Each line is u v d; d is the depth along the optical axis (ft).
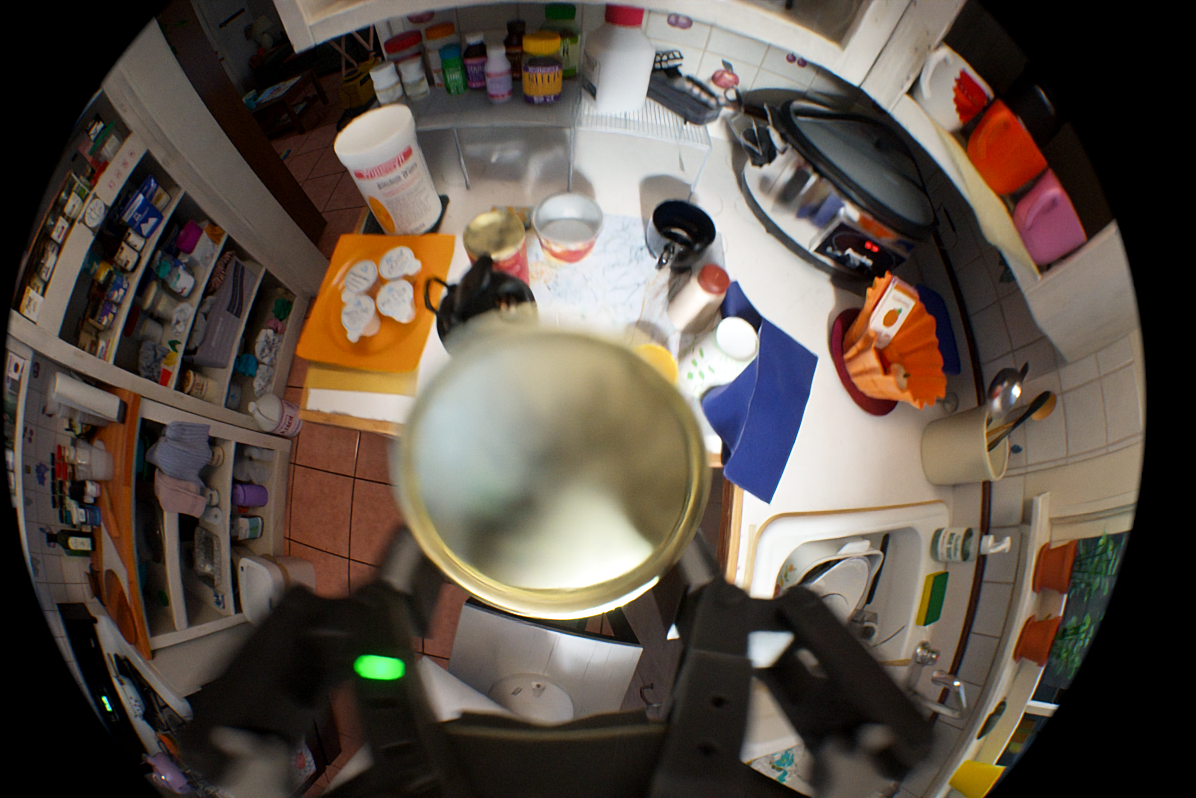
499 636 1.683
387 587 0.218
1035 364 0.853
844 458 1.534
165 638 1.324
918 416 1.614
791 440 1.537
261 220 3.033
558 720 1.332
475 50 1.106
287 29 0.495
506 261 1.299
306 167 5.528
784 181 1.398
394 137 1.050
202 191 2.000
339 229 5.110
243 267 3.165
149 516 1.828
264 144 2.903
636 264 1.694
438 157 1.836
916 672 1.153
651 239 1.571
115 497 1.219
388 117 1.080
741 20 0.623
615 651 1.689
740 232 1.790
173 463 2.045
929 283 1.804
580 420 0.268
